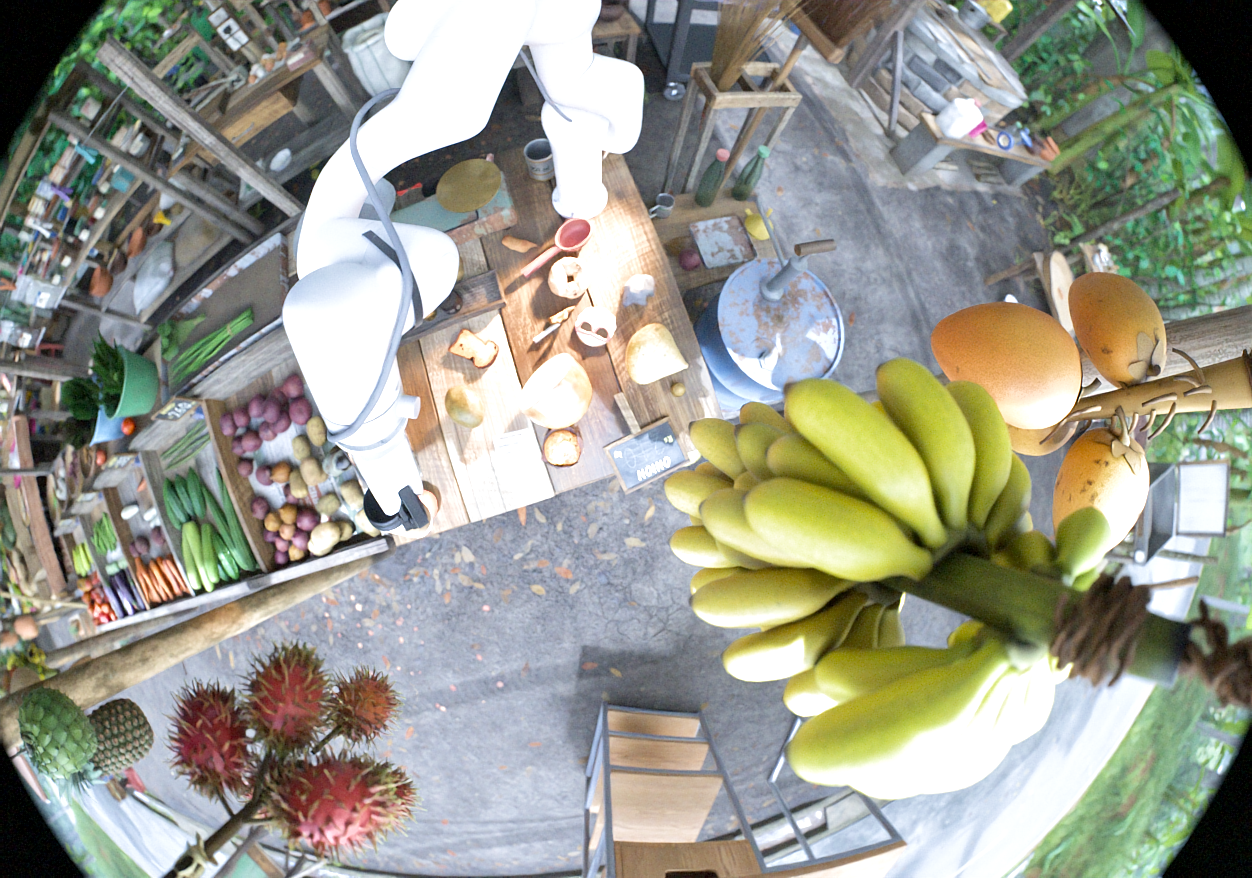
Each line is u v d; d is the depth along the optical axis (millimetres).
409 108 211
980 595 112
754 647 195
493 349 804
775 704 1680
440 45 194
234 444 765
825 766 101
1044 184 1833
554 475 819
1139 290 148
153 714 1398
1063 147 1483
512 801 1602
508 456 812
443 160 1609
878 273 1727
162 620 1166
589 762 1602
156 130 596
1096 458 209
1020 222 1828
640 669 1645
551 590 1627
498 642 1612
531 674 1618
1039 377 224
